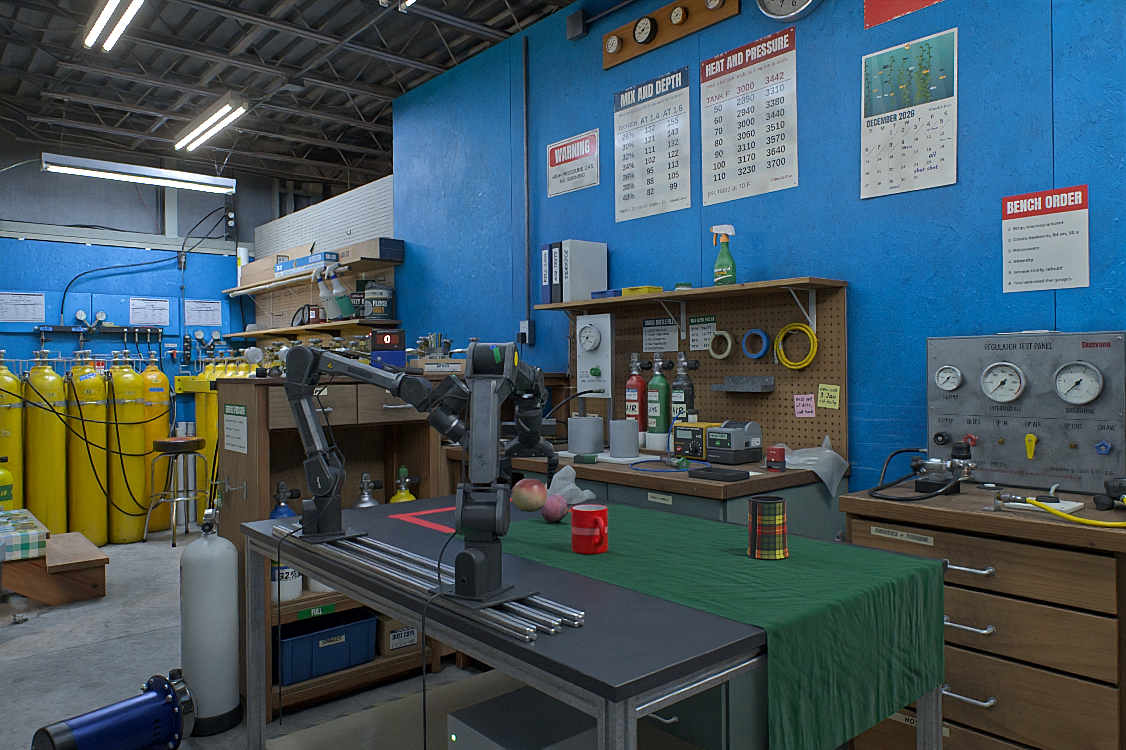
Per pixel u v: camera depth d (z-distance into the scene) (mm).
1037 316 2173
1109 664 1540
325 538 1771
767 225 2835
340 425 2917
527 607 1268
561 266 3366
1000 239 2243
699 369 3043
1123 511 1719
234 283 6656
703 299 3025
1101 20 2053
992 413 2089
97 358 5992
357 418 2945
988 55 2263
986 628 1712
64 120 5014
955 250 2338
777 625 1230
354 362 1807
